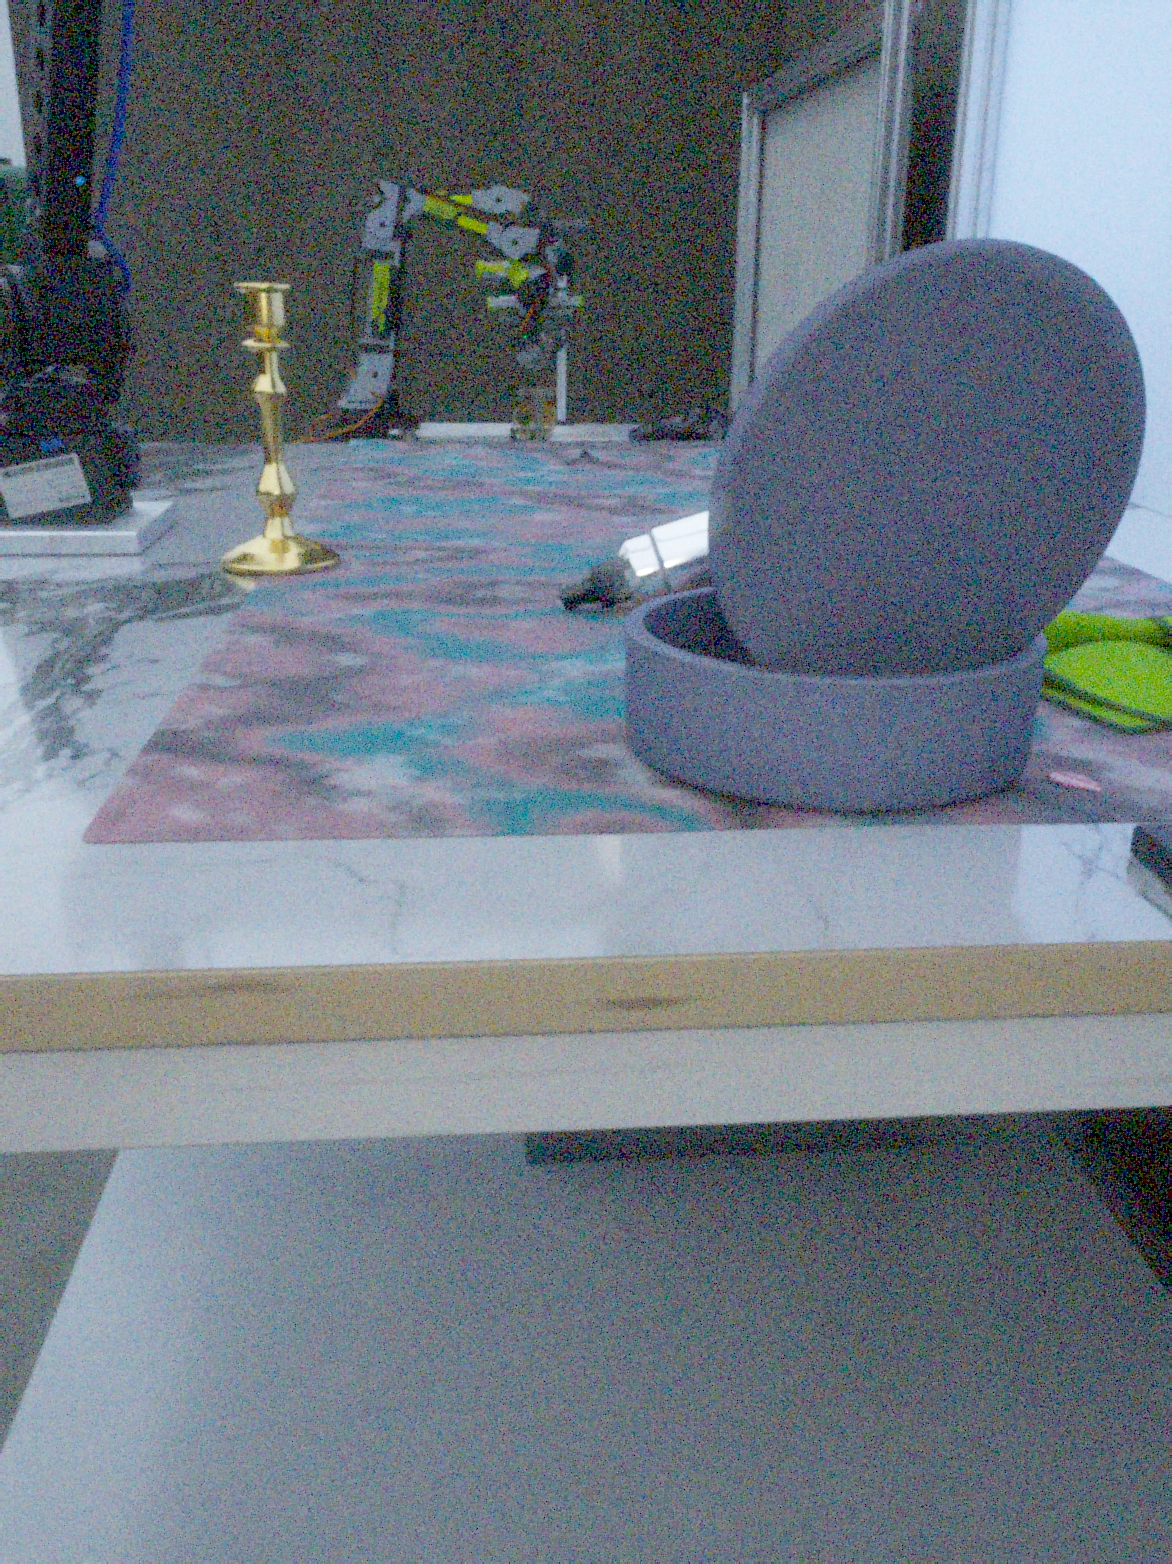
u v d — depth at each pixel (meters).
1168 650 0.769
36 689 0.694
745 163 3.314
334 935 0.438
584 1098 0.455
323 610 0.862
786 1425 1.040
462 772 0.582
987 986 0.443
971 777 0.544
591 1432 1.031
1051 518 0.539
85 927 0.442
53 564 0.993
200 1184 1.307
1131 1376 1.091
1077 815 0.543
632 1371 1.089
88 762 0.591
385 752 0.606
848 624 0.533
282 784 0.566
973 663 0.566
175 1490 0.978
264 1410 1.047
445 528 1.151
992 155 1.653
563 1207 1.281
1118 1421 1.047
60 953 0.425
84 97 0.913
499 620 0.843
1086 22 1.409
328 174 3.728
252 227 3.759
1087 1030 0.464
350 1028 0.428
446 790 0.562
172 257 3.770
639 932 0.443
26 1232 1.597
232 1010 0.422
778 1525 0.956
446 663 0.747
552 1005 0.431
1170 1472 1.003
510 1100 0.453
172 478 1.420
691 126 3.752
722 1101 0.460
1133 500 1.329
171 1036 0.423
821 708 0.522
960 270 0.467
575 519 1.196
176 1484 0.982
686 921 0.451
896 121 2.239
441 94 3.682
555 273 2.625
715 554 0.498
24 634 0.799
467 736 0.628
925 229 2.485
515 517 1.201
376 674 0.725
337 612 0.858
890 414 0.489
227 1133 0.448
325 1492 0.977
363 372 2.582
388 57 3.643
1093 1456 1.016
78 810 0.538
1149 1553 0.938
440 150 3.728
